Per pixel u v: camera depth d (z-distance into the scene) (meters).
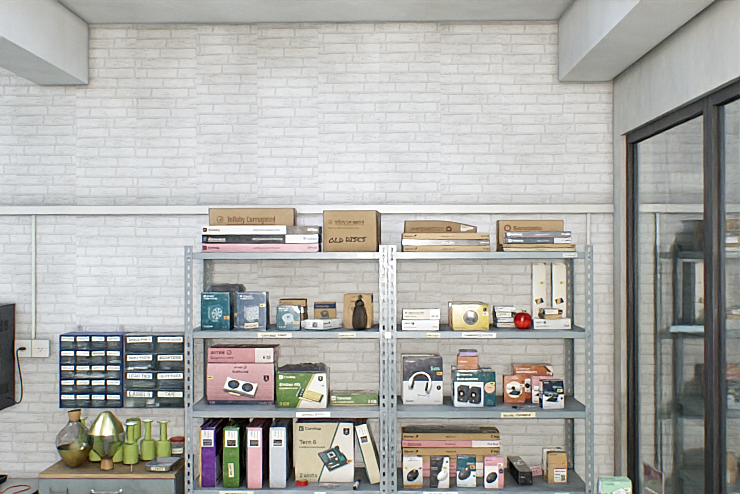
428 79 4.374
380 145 4.378
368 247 3.982
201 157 4.397
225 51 4.397
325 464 4.075
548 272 4.356
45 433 4.407
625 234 4.210
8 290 4.415
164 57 4.404
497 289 4.361
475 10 4.174
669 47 3.478
